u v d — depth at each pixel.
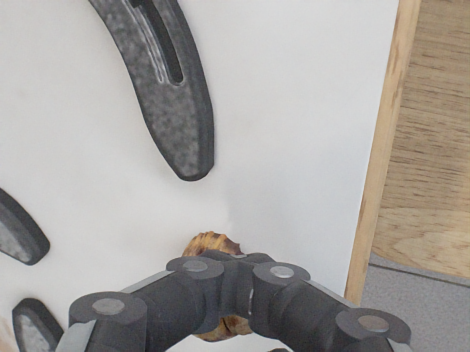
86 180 0.223
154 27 0.186
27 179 0.231
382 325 0.144
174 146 0.198
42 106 0.216
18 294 0.256
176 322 0.152
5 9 0.204
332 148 0.193
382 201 0.513
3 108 0.220
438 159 0.486
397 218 0.516
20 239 0.232
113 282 0.240
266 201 0.207
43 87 0.212
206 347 0.240
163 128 0.197
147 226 0.224
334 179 0.197
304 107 0.190
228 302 0.170
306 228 0.207
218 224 0.216
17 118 0.221
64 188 0.228
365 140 0.189
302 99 0.189
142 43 0.187
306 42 0.182
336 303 0.155
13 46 0.209
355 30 0.177
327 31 0.179
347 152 0.192
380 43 0.176
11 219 0.231
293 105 0.191
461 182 0.489
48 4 0.199
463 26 0.442
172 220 0.220
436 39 0.451
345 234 0.204
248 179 0.205
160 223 0.222
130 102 0.206
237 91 0.194
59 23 0.201
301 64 0.185
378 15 0.173
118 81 0.204
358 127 0.188
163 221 0.222
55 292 0.250
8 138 0.225
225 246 0.214
